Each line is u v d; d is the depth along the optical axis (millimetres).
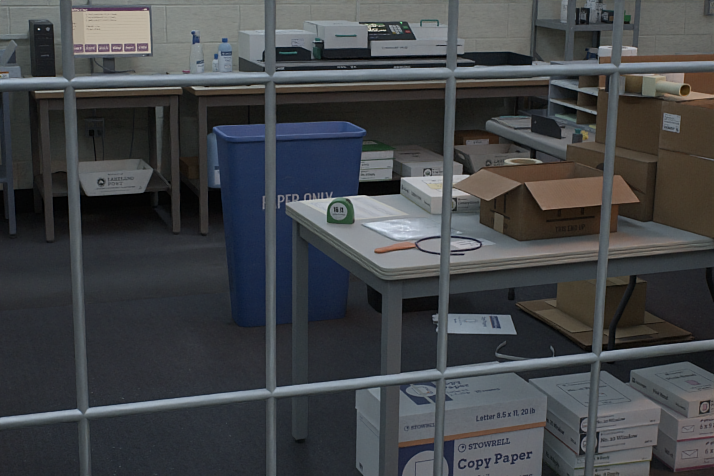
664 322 4867
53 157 6645
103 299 5157
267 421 501
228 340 4676
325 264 4858
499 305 5160
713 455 3628
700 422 3582
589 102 5046
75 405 4027
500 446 3411
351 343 4664
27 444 3722
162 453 3674
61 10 437
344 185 4784
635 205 3451
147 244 6045
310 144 4687
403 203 3622
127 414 481
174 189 6177
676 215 3363
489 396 3415
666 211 3393
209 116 6873
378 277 3049
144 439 3771
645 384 3740
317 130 4950
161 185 6334
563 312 4961
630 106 3550
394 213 3492
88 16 6333
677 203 3355
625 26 7062
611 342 4468
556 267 3147
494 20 7301
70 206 454
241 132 4849
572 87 5058
